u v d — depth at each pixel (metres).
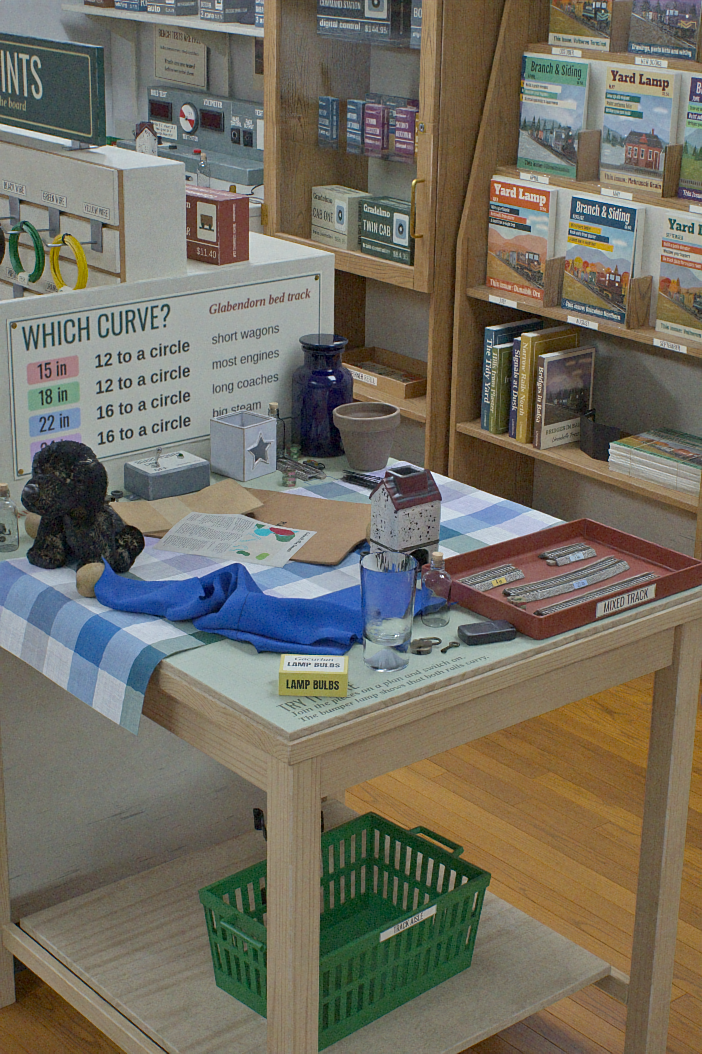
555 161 4.517
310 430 3.144
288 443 3.232
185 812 3.318
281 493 2.967
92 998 2.831
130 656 2.391
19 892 3.121
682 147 4.233
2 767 2.933
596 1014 3.086
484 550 2.666
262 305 3.106
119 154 3.019
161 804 3.275
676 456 4.333
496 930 2.998
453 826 3.678
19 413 2.855
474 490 2.999
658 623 2.572
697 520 4.213
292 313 3.154
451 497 2.972
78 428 2.934
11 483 2.883
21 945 2.976
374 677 2.318
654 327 4.314
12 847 3.085
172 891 3.094
